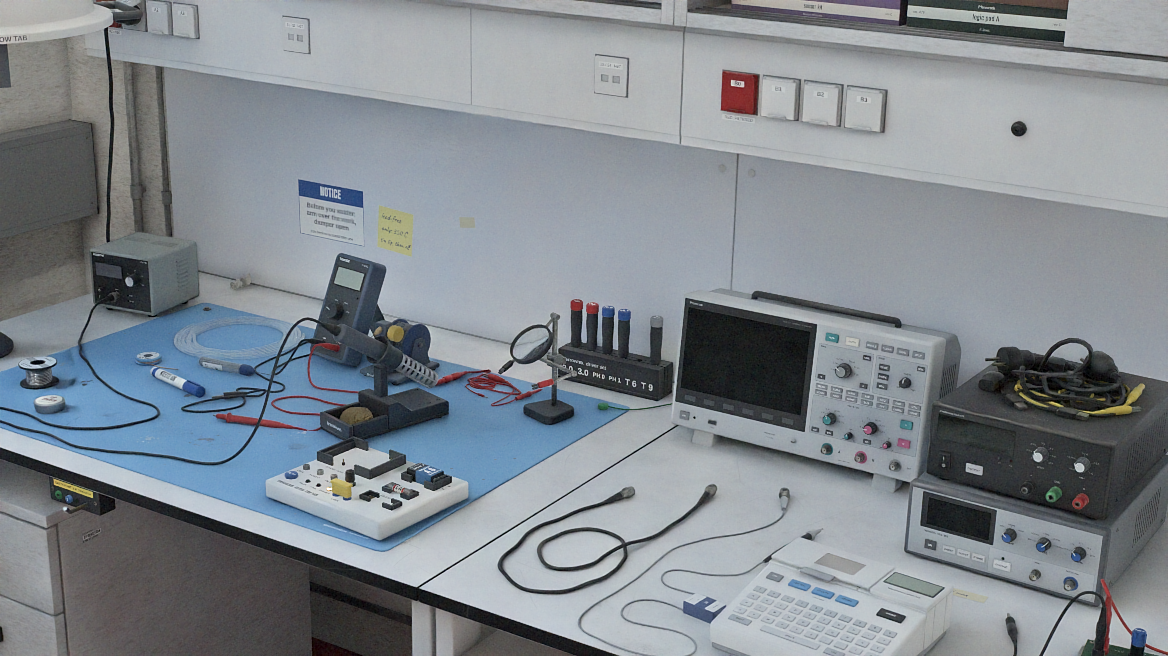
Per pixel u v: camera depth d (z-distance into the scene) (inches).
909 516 80.60
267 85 115.74
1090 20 76.18
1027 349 90.51
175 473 88.86
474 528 83.33
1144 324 86.66
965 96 81.31
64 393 99.75
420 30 98.35
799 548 75.96
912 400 86.67
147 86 129.00
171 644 104.55
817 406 89.61
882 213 93.06
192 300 117.75
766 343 90.66
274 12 104.19
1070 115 78.77
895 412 87.27
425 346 104.23
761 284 98.47
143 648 102.47
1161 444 81.97
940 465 79.69
